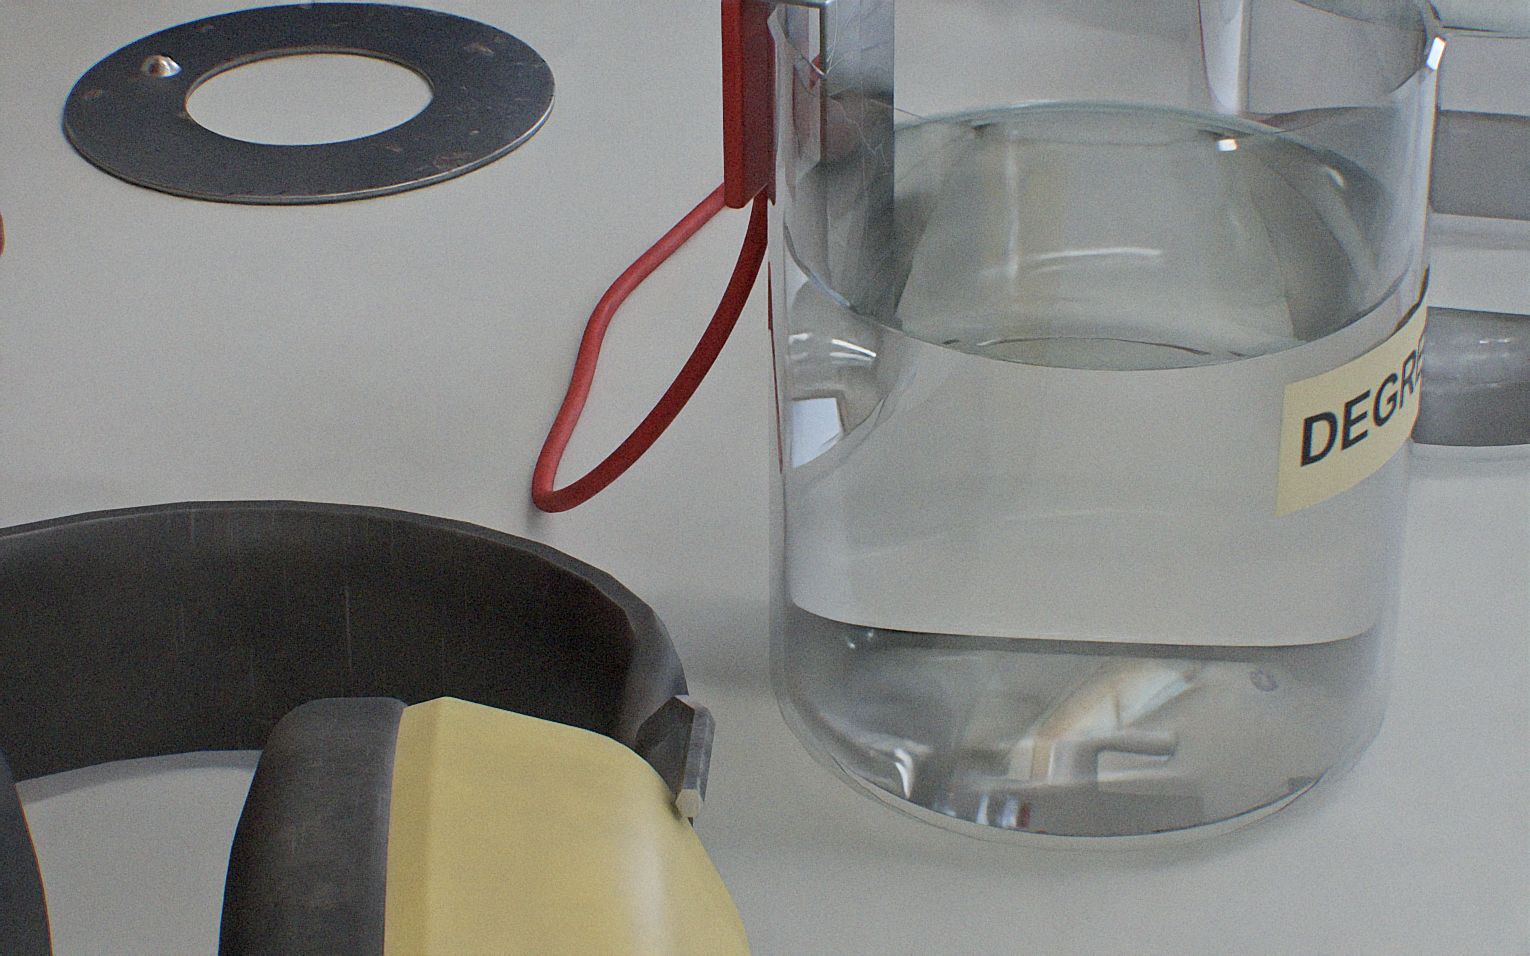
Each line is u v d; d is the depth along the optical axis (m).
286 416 0.599
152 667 0.503
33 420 0.598
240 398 0.604
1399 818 0.499
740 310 0.524
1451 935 0.476
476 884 0.347
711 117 0.698
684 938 0.356
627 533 0.566
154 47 0.726
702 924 0.362
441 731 0.369
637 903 0.352
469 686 0.494
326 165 0.677
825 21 0.479
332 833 0.351
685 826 0.376
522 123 0.692
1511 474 0.580
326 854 0.349
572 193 0.670
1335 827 0.498
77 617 0.497
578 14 0.742
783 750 0.515
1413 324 0.476
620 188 0.672
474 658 0.492
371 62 0.722
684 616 0.545
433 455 0.587
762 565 0.558
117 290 0.638
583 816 0.359
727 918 0.371
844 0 0.483
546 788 0.362
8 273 0.644
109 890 0.487
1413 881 0.487
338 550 0.499
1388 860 0.491
